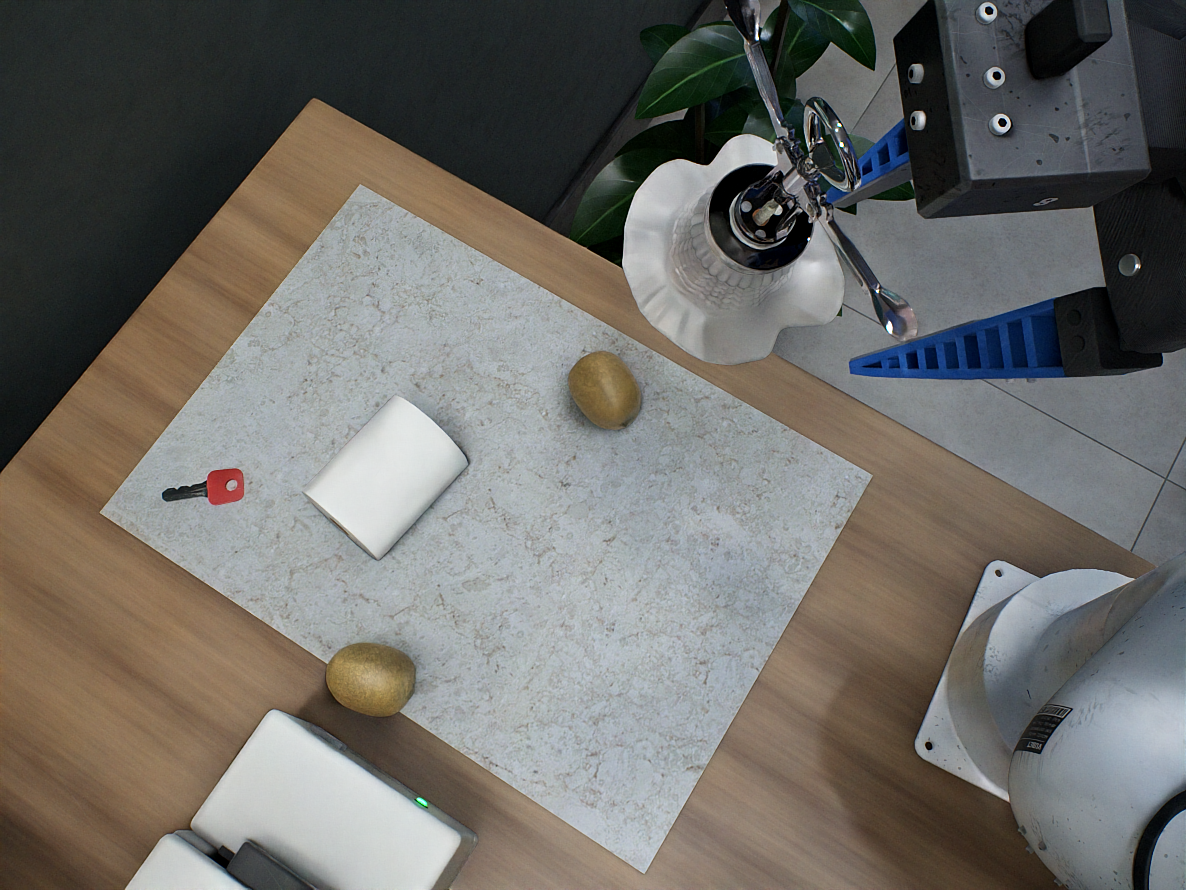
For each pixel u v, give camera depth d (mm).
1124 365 315
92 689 682
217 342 755
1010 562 705
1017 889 644
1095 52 235
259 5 780
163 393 744
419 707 677
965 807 658
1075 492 1510
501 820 657
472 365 748
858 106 1706
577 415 736
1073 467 1521
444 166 1174
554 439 731
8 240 687
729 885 645
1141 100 240
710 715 675
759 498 718
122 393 744
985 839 653
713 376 746
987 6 230
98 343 818
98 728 675
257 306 764
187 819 658
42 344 764
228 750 670
